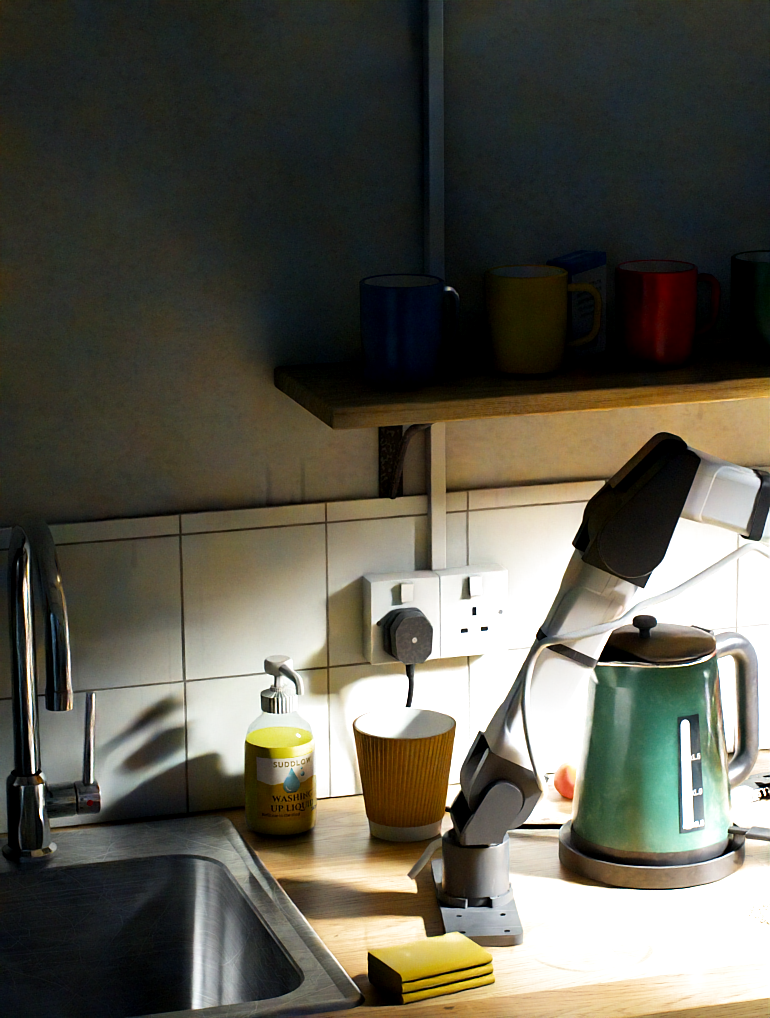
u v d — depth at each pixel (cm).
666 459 270.0
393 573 307.4
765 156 310.4
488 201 302.7
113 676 301.7
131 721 303.3
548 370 294.0
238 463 301.3
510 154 302.3
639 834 285.8
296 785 299.0
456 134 300.1
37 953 293.2
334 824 304.2
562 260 298.5
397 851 296.6
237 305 297.5
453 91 299.0
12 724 299.7
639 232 308.2
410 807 297.5
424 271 302.1
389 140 298.2
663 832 285.6
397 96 297.4
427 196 299.2
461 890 278.7
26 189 288.8
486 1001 260.5
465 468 308.5
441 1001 260.6
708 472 271.1
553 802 310.0
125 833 301.5
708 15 305.1
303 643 306.8
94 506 297.9
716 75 306.8
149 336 295.6
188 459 299.6
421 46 297.0
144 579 300.3
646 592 316.8
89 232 291.5
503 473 309.9
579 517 312.6
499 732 275.8
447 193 301.2
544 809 307.9
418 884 287.8
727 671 321.8
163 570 300.7
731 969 266.8
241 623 304.4
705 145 308.2
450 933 267.9
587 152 304.6
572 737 318.2
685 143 307.5
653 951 271.0
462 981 262.6
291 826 299.8
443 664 311.9
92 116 289.0
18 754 293.0
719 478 271.8
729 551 318.6
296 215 297.2
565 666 274.9
